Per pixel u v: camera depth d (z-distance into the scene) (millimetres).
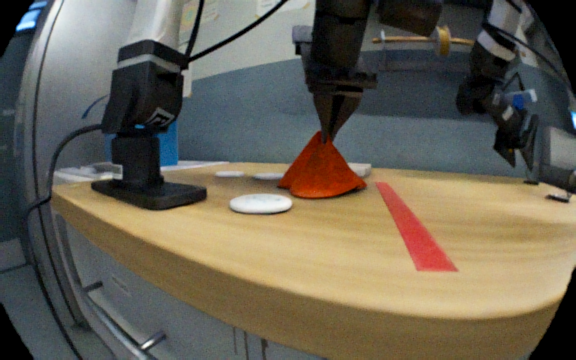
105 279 250
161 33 208
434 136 573
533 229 111
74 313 704
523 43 172
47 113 618
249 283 96
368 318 74
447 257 99
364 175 431
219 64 862
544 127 373
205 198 243
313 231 148
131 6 859
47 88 592
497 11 209
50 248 651
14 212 1029
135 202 200
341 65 223
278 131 787
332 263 105
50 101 620
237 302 101
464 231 132
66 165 733
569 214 110
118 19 819
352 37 198
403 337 68
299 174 287
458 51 496
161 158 675
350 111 247
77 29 637
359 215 182
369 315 73
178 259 116
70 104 714
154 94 213
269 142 807
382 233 141
